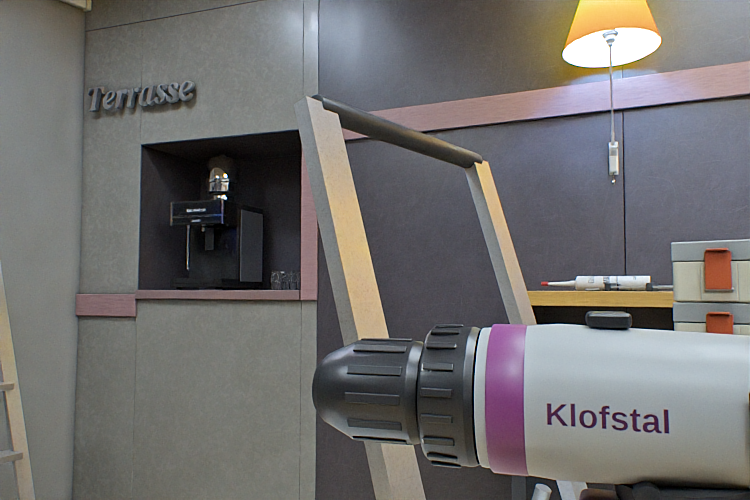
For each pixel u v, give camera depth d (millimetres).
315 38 2501
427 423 228
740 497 203
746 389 199
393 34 2360
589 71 2058
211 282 2641
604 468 213
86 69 2922
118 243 2804
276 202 3040
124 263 2786
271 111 2556
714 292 1072
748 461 198
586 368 214
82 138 2909
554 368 216
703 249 1088
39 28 2774
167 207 2953
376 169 2360
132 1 2844
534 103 2109
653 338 220
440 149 876
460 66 2243
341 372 248
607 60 2010
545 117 2094
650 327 1943
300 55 2521
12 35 2684
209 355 2602
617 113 2015
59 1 2850
